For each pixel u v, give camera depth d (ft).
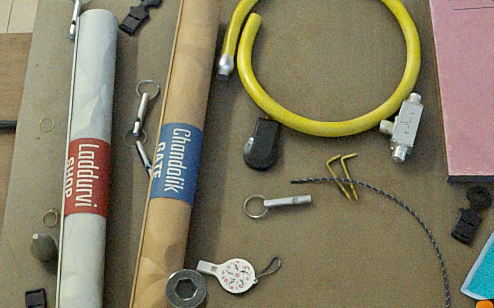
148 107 3.434
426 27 3.449
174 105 3.262
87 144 3.235
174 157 3.193
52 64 3.523
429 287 3.158
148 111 3.429
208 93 3.352
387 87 3.386
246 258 3.237
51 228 3.325
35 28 3.579
